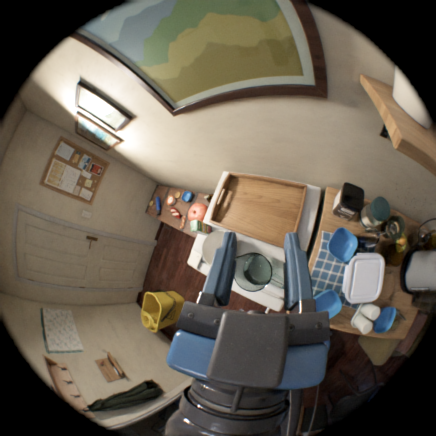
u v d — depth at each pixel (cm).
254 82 19.5
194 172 93.4
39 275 58.0
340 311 28.2
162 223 204.8
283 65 12.7
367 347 27.5
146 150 79.0
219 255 12.0
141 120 45.8
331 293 31.4
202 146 56.7
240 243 55.7
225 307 129.6
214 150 56.9
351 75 6.4
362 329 16.4
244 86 21.5
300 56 9.0
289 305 8.5
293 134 30.8
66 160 74.2
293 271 9.2
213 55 14.6
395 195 20.5
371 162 20.7
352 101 11.4
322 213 41.7
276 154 43.3
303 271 8.9
